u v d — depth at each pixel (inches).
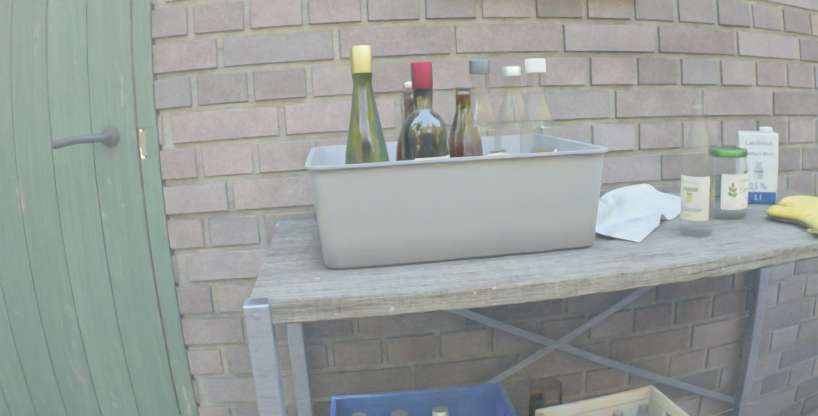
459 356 57.28
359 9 50.71
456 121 44.42
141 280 52.24
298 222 50.91
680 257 34.72
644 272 33.26
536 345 58.11
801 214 38.95
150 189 51.08
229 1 49.51
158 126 50.41
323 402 56.31
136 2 48.27
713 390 62.21
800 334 62.72
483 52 52.82
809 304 62.25
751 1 55.26
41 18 47.12
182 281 52.89
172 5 48.91
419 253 36.82
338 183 35.19
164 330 53.30
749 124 57.16
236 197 52.10
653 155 56.29
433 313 56.02
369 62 37.59
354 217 35.79
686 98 55.69
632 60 54.67
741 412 60.37
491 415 51.75
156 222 51.61
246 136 51.39
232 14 49.56
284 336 54.59
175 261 52.39
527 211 37.06
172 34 49.06
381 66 51.73
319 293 32.36
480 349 57.09
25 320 51.30
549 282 32.60
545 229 37.50
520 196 36.77
